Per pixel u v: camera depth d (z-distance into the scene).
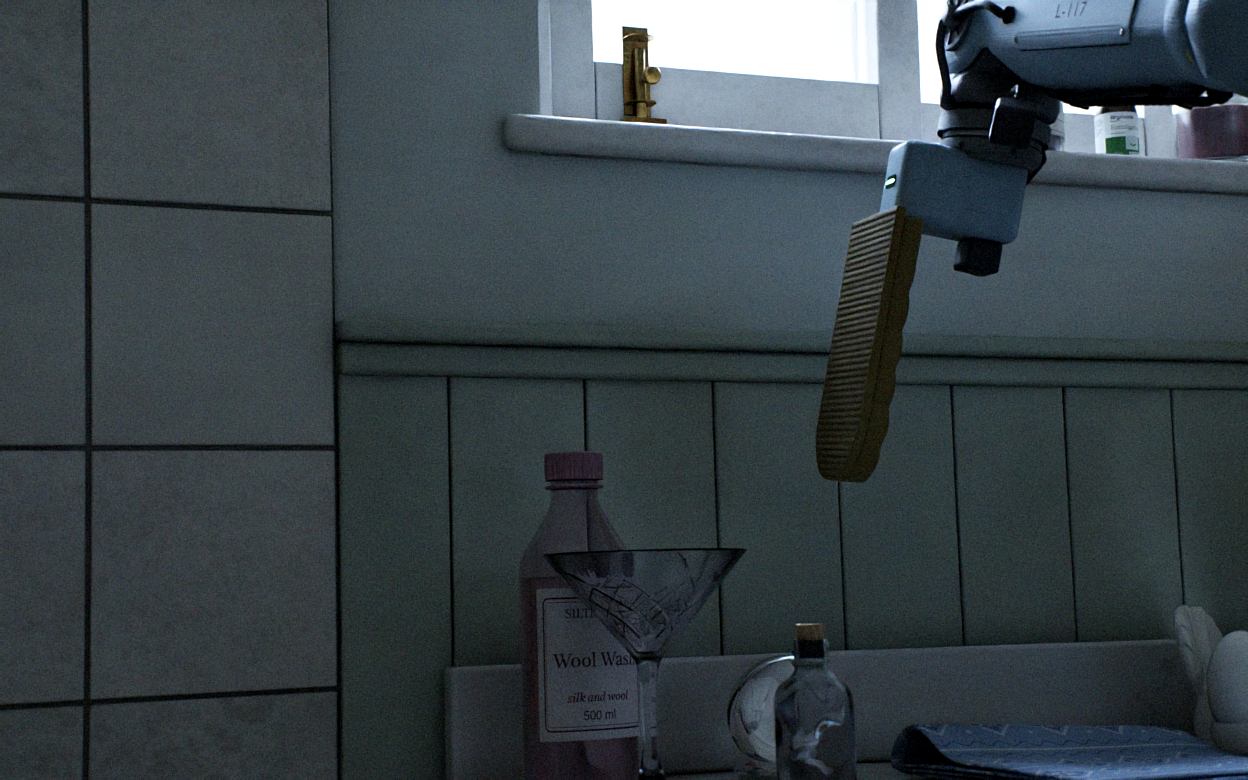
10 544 1.193
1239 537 1.540
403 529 1.283
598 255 1.372
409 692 1.273
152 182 1.249
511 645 1.303
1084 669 1.439
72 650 1.200
